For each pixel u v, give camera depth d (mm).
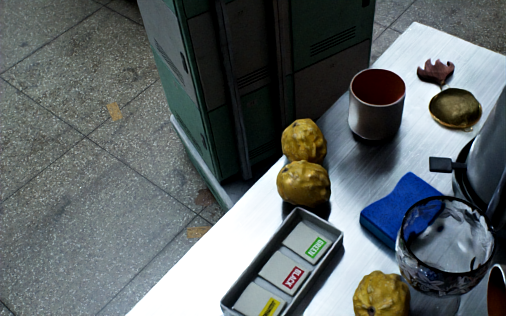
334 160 806
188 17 1215
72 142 2101
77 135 2122
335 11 1433
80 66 2377
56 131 2145
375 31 2363
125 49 2425
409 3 2465
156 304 687
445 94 871
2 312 1683
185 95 1522
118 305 1665
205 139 1551
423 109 854
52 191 1960
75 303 1681
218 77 1379
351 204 756
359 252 709
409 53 937
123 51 2417
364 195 763
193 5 1195
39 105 2245
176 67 1459
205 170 1757
